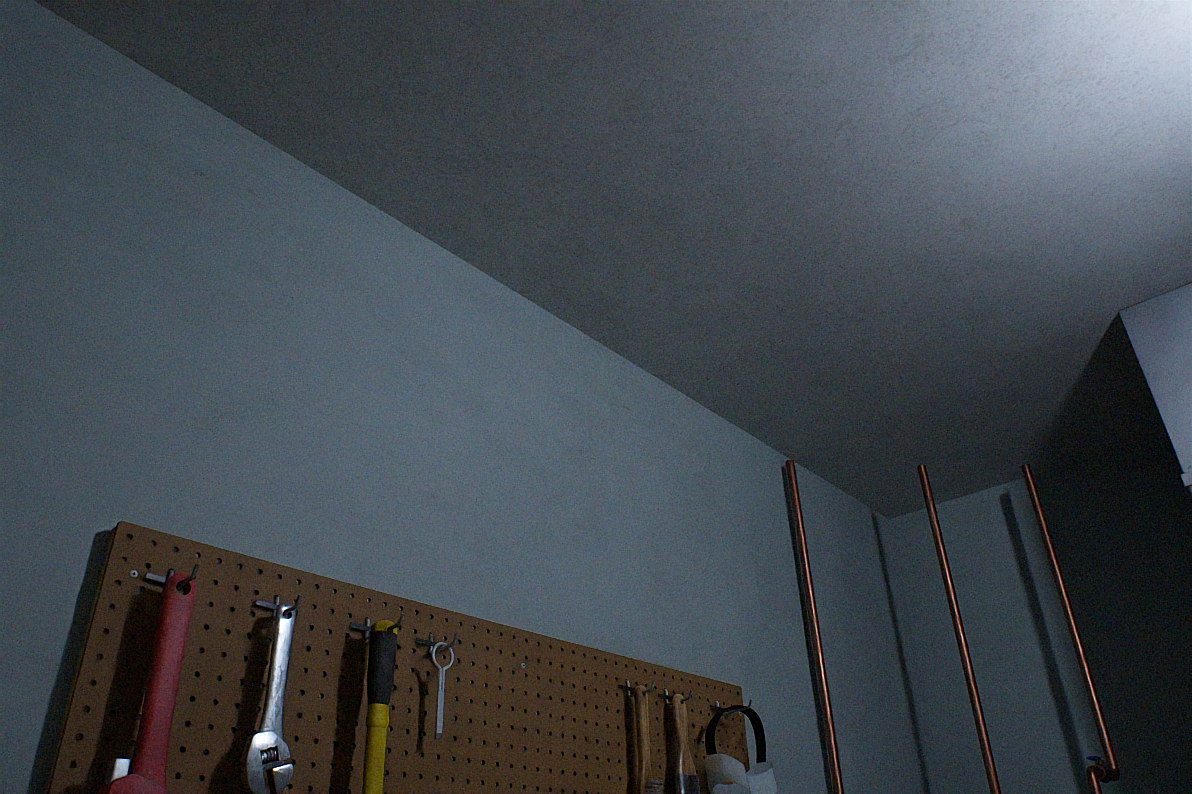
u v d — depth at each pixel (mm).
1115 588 2132
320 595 1052
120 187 1072
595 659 1382
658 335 1751
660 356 1818
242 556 994
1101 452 2267
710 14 1121
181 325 1069
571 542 1478
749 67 1195
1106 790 1984
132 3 1080
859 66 1196
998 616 2300
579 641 1403
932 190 1410
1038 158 1352
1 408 876
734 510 1935
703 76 1206
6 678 793
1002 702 2213
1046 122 1288
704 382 1912
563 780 1236
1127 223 1488
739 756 1574
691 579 1709
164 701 826
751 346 1794
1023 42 1165
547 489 1481
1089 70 1206
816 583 2107
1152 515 2135
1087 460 2291
